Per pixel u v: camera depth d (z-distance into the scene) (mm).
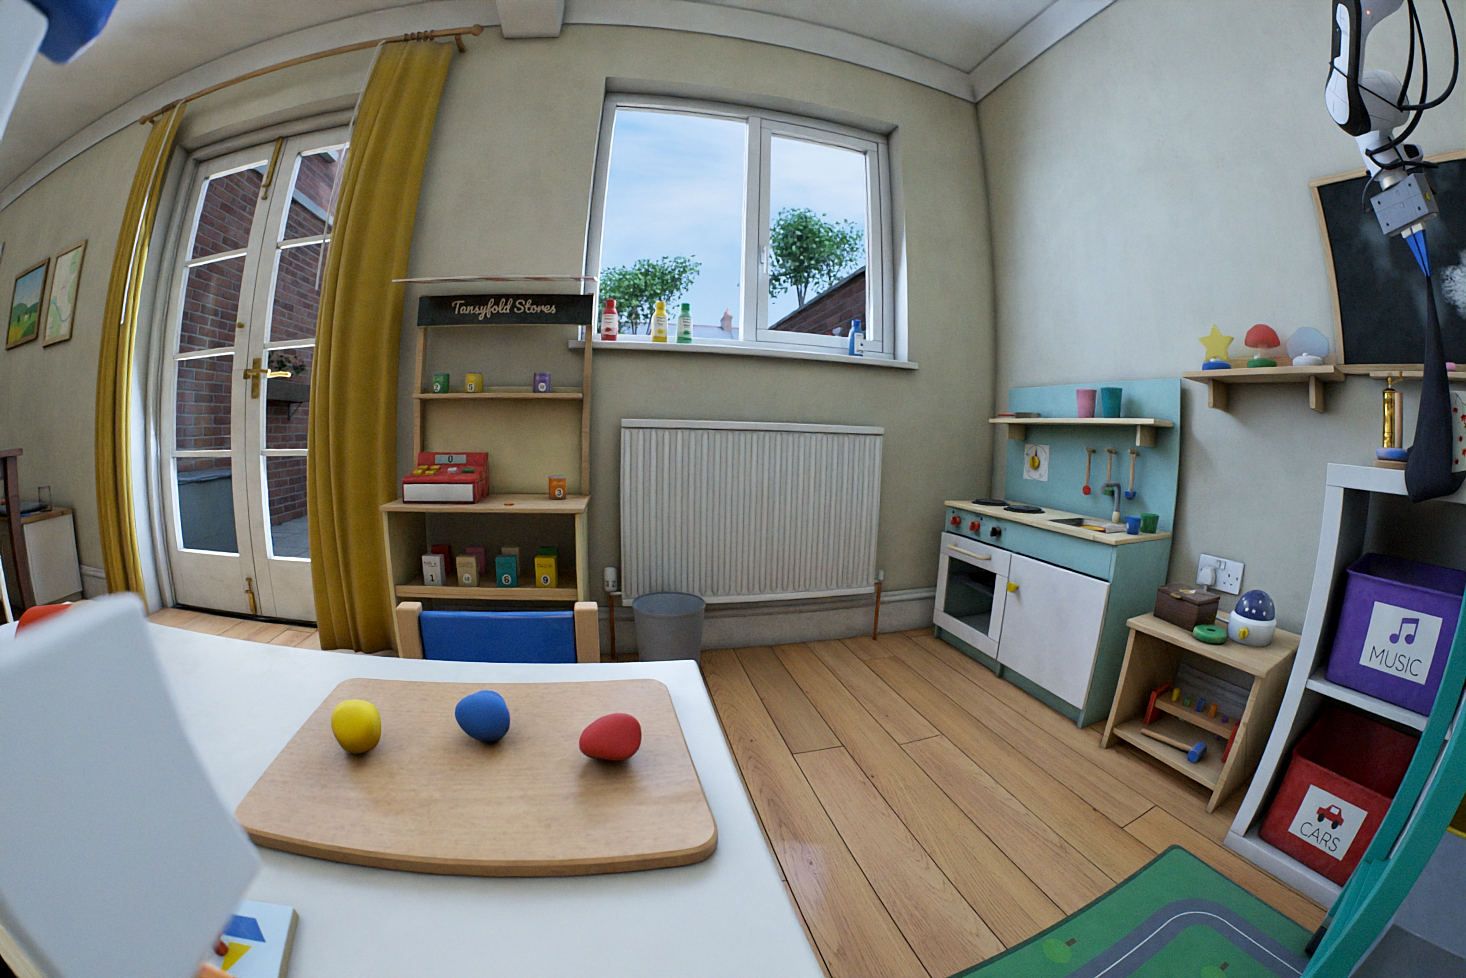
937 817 868
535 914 166
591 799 243
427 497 1249
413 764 242
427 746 263
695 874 205
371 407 1344
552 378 1579
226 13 727
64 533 912
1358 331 560
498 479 1529
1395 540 487
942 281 1882
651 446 1581
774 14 1526
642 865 203
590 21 1442
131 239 911
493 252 1488
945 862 736
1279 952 249
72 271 851
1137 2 890
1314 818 388
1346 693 401
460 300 1399
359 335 1279
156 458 1264
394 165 1259
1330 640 521
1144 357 1252
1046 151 1521
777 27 1583
